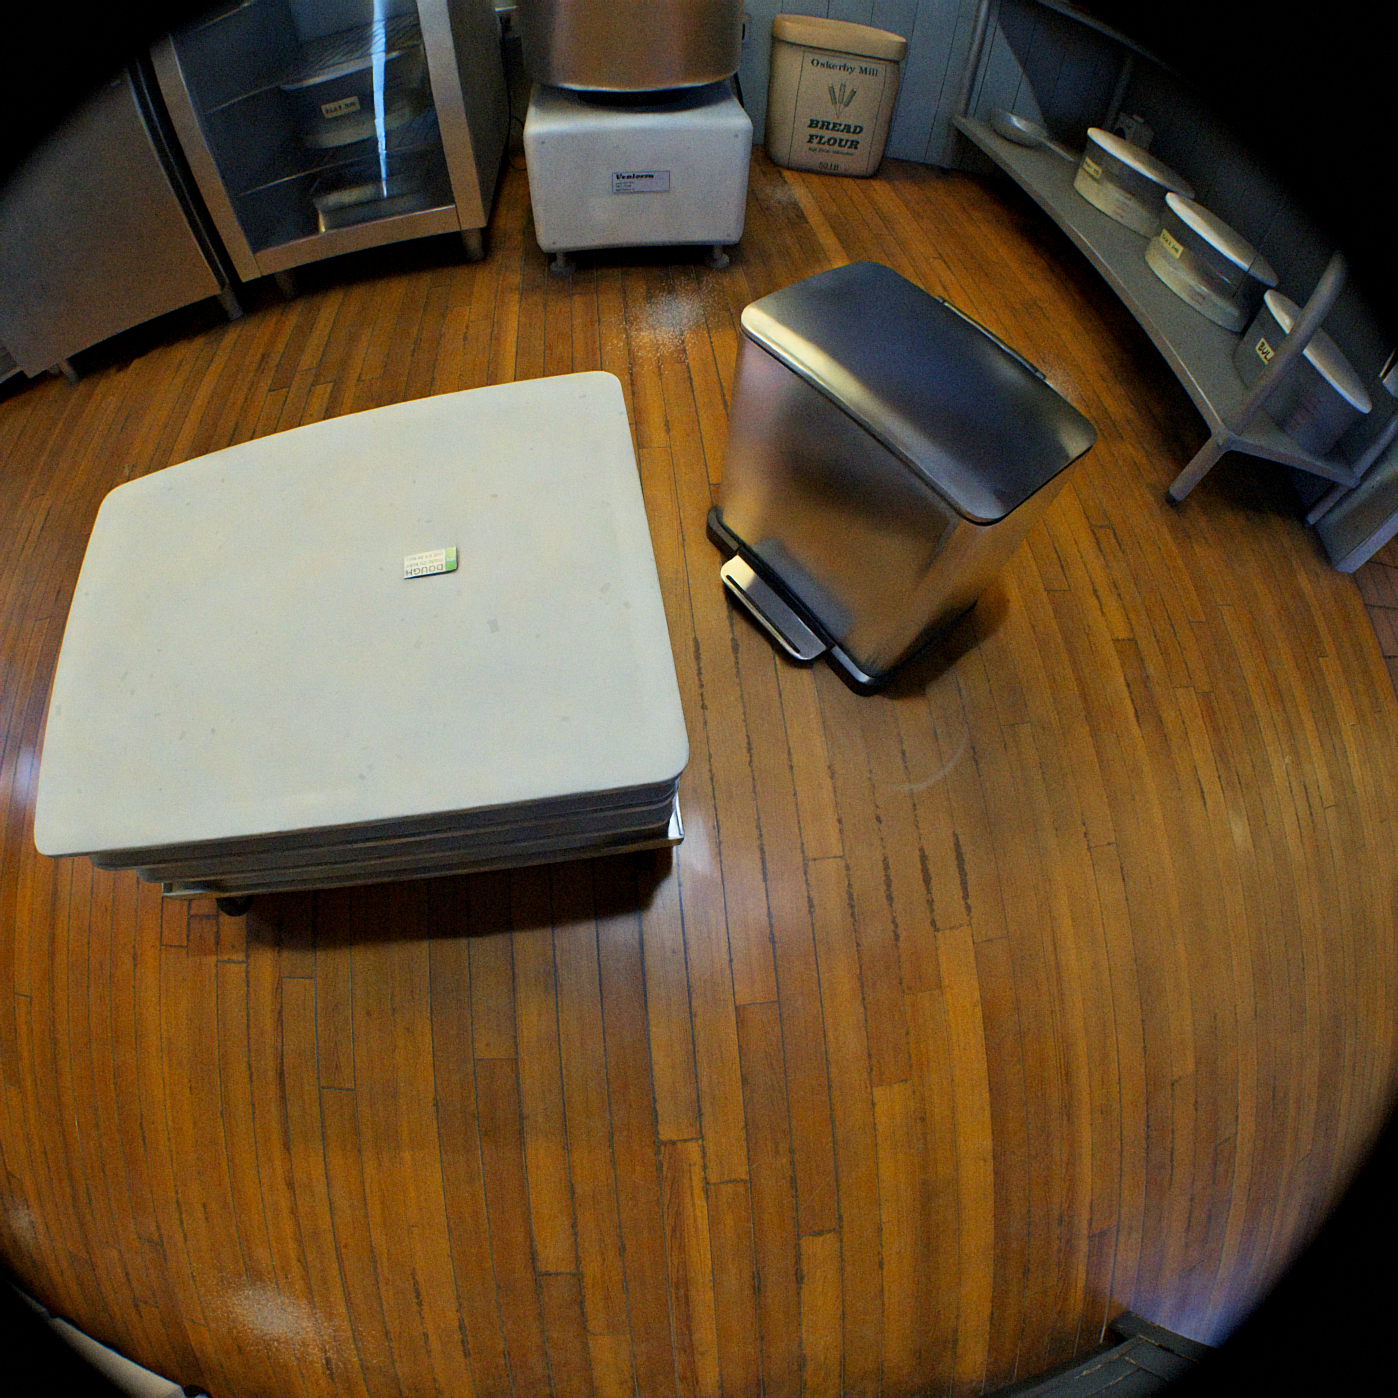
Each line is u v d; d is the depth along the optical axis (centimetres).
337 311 131.6
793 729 94.0
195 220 101.0
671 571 103.2
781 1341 64.1
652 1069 78.5
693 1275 68.4
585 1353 63.9
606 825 66.8
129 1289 60.4
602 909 85.7
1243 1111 69.6
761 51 129.7
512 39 121.7
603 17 71.5
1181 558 105.7
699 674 97.1
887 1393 59.2
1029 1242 66.9
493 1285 67.6
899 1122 75.0
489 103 115.0
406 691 54.1
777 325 66.0
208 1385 54.6
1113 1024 77.6
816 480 74.4
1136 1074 74.6
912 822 89.1
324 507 61.3
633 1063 78.7
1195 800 88.9
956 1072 77.0
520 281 132.2
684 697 95.8
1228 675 96.8
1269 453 88.3
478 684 54.2
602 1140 75.2
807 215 144.2
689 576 102.9
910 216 147.0
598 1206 72.1
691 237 122.2
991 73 123.1
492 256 136.9
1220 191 97.4
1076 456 59.1
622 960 83.4
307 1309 64.2
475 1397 60.2
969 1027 79.0
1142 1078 74.3
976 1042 78.2
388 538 59.6
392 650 55.4
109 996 79.5
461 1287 67.3
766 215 143.5
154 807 50.6
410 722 53.1
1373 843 83.5
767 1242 69.9
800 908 85.4
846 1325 64.5
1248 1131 68.0
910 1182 71.9
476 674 54.5
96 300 105.9
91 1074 74.7
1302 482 113.2
